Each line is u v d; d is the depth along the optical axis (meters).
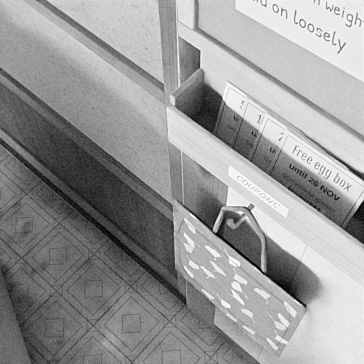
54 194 1.866
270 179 0.653
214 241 0.957
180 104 0.710
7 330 1.463
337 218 0.672
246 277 0.961
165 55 0.804
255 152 0.709
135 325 1.667
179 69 0.766
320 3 0.492
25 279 1.737
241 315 1.117
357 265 0.641
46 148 1.674
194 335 1.651
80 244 1.785
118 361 1.622
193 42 0.658
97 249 1.776
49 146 1.635
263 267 0.891
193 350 1.632
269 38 0.574
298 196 0.694
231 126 0.723
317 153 0.644
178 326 1.664
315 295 0.974
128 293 1.711
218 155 0.692
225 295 1.104
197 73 0.704
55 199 1.858
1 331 1.386
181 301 1.697
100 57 0.960
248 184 0.689
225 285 1.065
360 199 0.637
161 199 1.267
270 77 0.612
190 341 1.643
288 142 0.663
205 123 0.765
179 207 0.967
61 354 1.634
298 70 0.577
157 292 1.711
